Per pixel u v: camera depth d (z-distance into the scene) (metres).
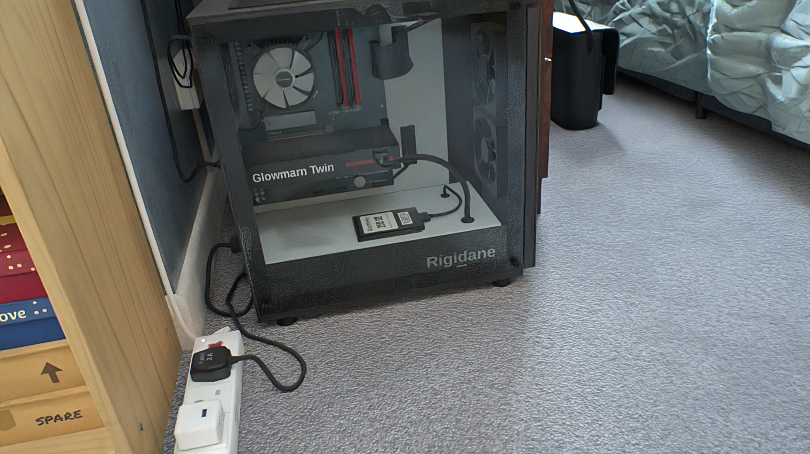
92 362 0.566
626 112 1.697
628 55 1.736
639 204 1.188
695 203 1.173
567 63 1.527
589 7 1.977
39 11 0.569
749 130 1.499
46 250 0.509
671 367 0.774
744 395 0.721
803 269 0.945
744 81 1.298
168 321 0.837
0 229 0.593
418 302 0.950
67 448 0.630
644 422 0.697
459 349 0.840
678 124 1.577
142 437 0.659
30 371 0.607
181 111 1.111
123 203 0.726
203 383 0.765
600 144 1.493
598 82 1.549
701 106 1.581
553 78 1.623
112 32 0.759
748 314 0.857
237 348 0.825
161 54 1.020
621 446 0.669
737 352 0.789
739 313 0.861
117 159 0.730
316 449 0.701
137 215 0.774
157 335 0.775
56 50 0.595
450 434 0.705
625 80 1.992
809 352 0.778
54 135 0.559
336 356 0.848
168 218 0.889
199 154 1.221
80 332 0.550
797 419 0.682
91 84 0.681
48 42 0.579
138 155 0.787
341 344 0.871
